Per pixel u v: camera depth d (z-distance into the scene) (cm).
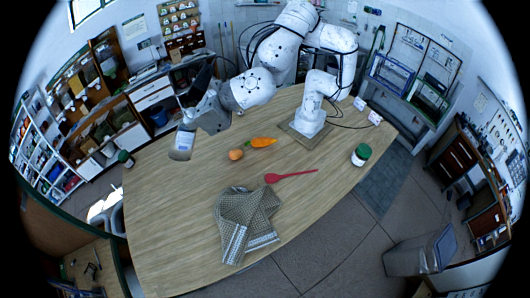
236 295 80.1
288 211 46.3
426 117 126.5
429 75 112.8
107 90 119.2
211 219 44.0
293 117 73.7
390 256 80.5
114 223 56.6
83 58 60.2
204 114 27.1
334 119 75.4
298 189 51.3
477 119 61.1
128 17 77.5
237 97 28.6
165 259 33.2
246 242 38.8
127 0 57.3
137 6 74.7
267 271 94.8
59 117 56.6
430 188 128.3
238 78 28.0
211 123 29.2
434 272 31.5
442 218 96.6
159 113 168.2
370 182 142.7
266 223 43.0
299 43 26.7
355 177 53.6
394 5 98.9
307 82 50.7
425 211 110.2
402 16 101.5
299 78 262.4
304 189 51.2
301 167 56.9
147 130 161.7
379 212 120.2
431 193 123.3
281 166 57.2
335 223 118.8
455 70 72.5
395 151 170.4
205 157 59.6
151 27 111.2
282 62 27.6
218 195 47.4
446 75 91.6
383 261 87.2
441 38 67.1
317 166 57.1
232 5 149.6
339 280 85.2
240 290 83.3
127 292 21.7
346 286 80.4
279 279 90.3
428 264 39.8
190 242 38.4
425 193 125.2
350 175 54.2
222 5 142.7
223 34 179.4
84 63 65.2
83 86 76.1
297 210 46.5
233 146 63.3
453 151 94.6
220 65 217.9
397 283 68.5
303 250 105.5
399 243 93.3
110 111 117.8
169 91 148.4
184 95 215.1
